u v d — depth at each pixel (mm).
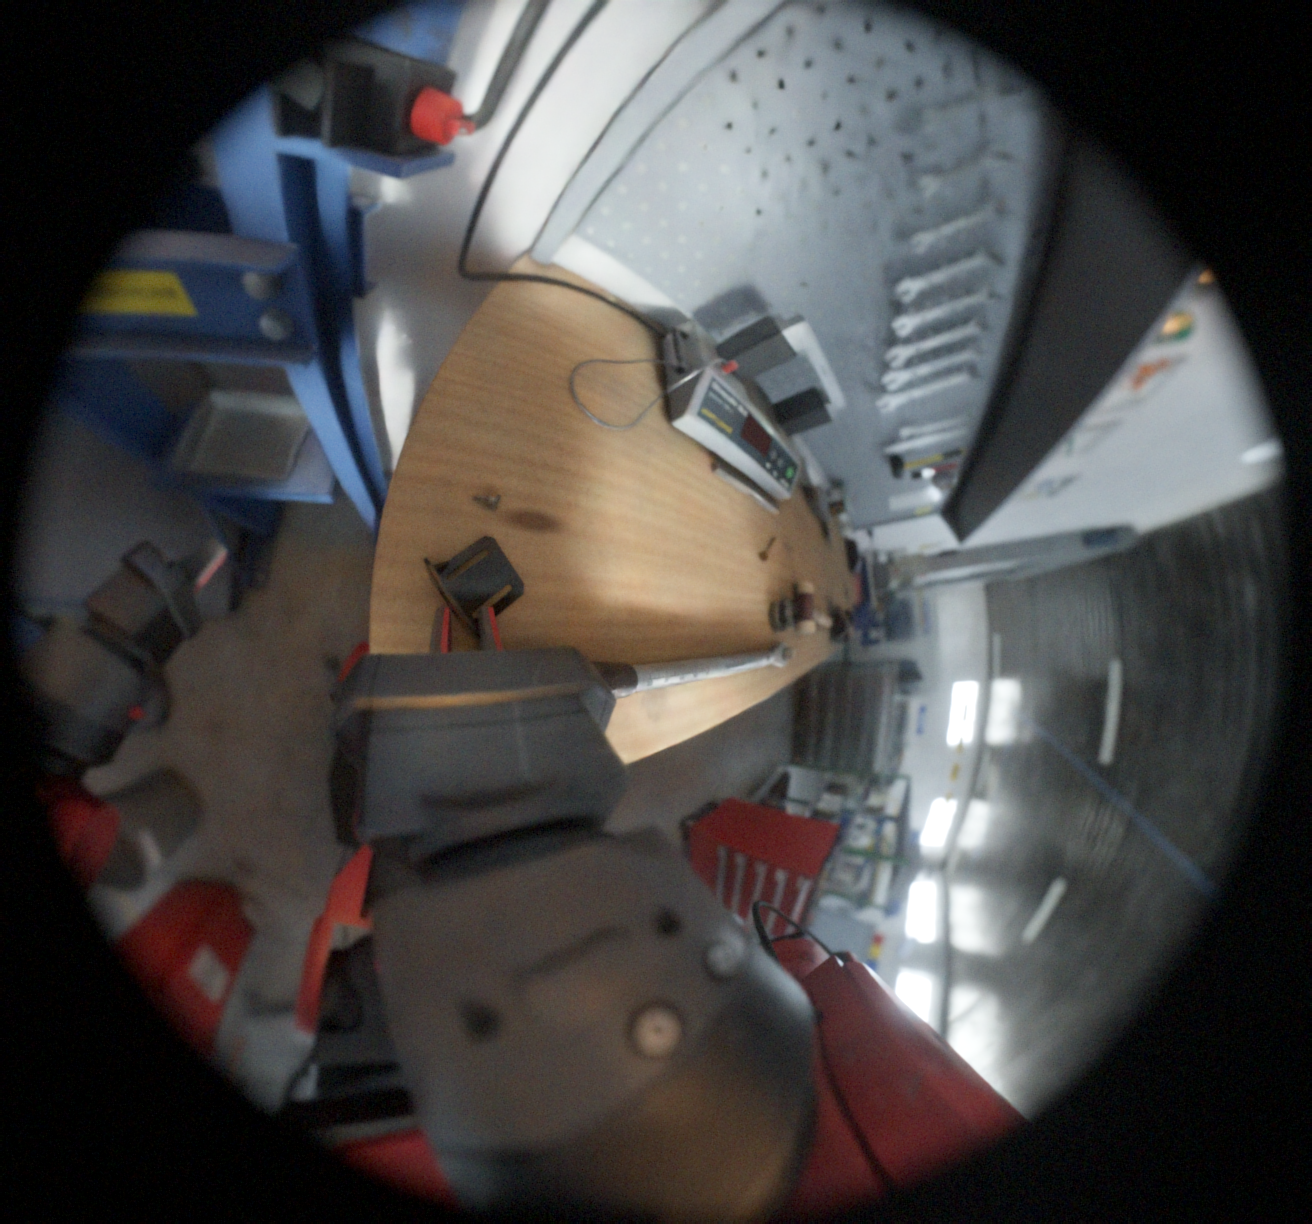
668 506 295
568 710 87
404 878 142
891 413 469
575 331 226
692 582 307
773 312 291
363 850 116
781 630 431
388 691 56
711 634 321
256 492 136
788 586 518
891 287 160
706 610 319
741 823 1255
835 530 1136
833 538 1043
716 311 309
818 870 724
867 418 521
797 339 233
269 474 139
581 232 154
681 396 294
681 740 270
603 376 251
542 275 189
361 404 220
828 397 346
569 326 220
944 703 5808
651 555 270
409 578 127
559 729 79
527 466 189
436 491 140
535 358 191
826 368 278
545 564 196
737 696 349
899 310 193
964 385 269
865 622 1226
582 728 82
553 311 204
